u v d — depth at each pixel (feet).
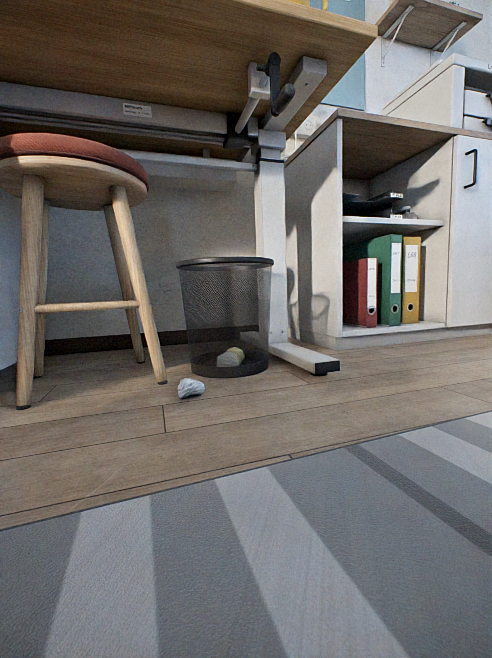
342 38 2.044
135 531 0.865
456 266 3.599
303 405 1.816
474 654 0.548
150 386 2.315
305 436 1.430
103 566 0.756
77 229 3.736
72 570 0.748
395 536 0.813
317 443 1.360
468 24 4.546
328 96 4.511
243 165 3.028
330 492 0.999
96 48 2.049
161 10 1.794
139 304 2.294
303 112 2.877
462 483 1.019
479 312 3.792
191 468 1.202
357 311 3.628
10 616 0.644
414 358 2.889
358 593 0.665
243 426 1.562
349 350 3.378
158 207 3.991
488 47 5.368
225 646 0.575
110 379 2.557
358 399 1.879
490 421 1.468
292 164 3.963
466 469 1.095
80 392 2.233
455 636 0.577
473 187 3.555
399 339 3.651
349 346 3.443
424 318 3.992
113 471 1.202
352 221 3.253
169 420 1.672
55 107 2.435
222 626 0.609
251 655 0.559
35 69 2.214
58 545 0.826
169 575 0.725
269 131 2.980
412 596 0.654
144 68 2.245
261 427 1.542
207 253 4.245
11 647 0.587
